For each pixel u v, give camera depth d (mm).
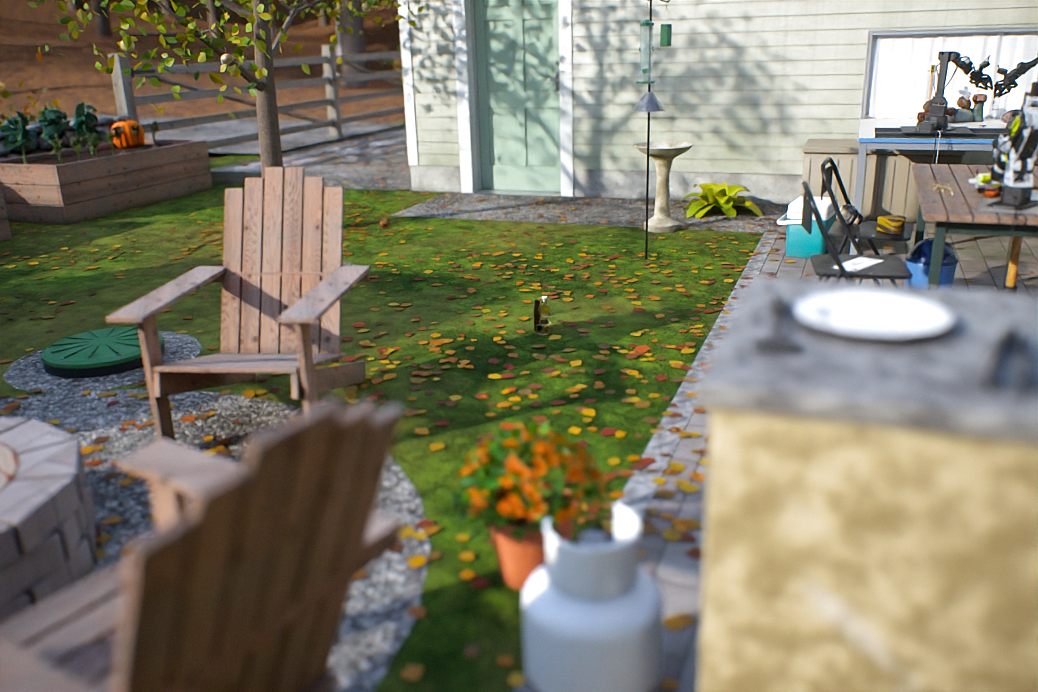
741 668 1570
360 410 1360
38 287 5688
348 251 6400
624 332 4503
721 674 1589
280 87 12218
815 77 7235
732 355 1523
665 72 7631
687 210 7476
